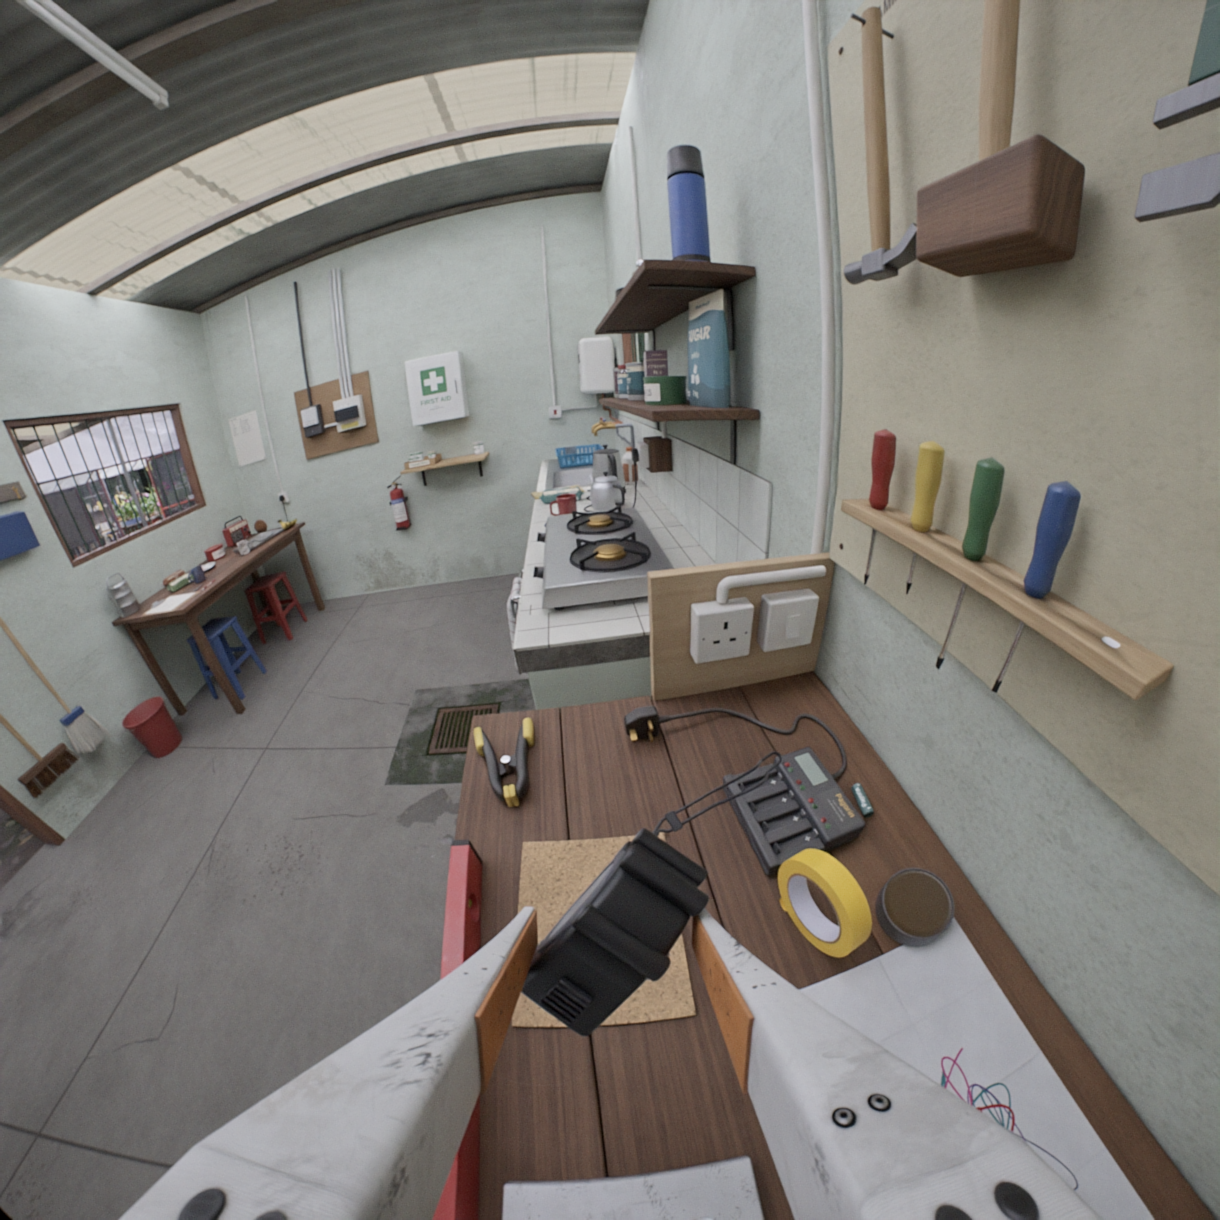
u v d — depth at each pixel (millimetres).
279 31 530
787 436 713
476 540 3180
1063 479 223
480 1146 170
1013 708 292
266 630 2720
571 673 931
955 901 316
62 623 1106
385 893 1083
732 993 72
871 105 230
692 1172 152
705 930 109
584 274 2424
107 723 1277
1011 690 295
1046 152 122
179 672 1855
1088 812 213
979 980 236
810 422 629
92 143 547
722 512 1092
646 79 886
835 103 300
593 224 2254
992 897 299
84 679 1189
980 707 351
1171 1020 116
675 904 120
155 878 910
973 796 351
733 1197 136
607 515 1410
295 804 1361
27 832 892
